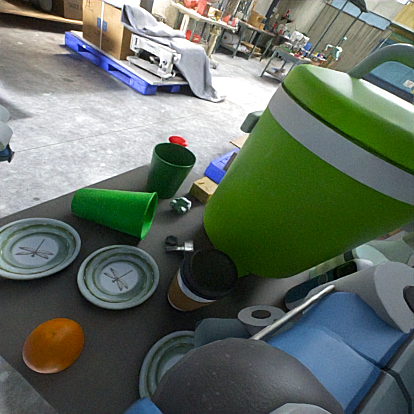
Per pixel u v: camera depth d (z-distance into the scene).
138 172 0.473
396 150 0.161
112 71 2.679
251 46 6.775
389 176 0.173
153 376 0.243
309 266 0.306
